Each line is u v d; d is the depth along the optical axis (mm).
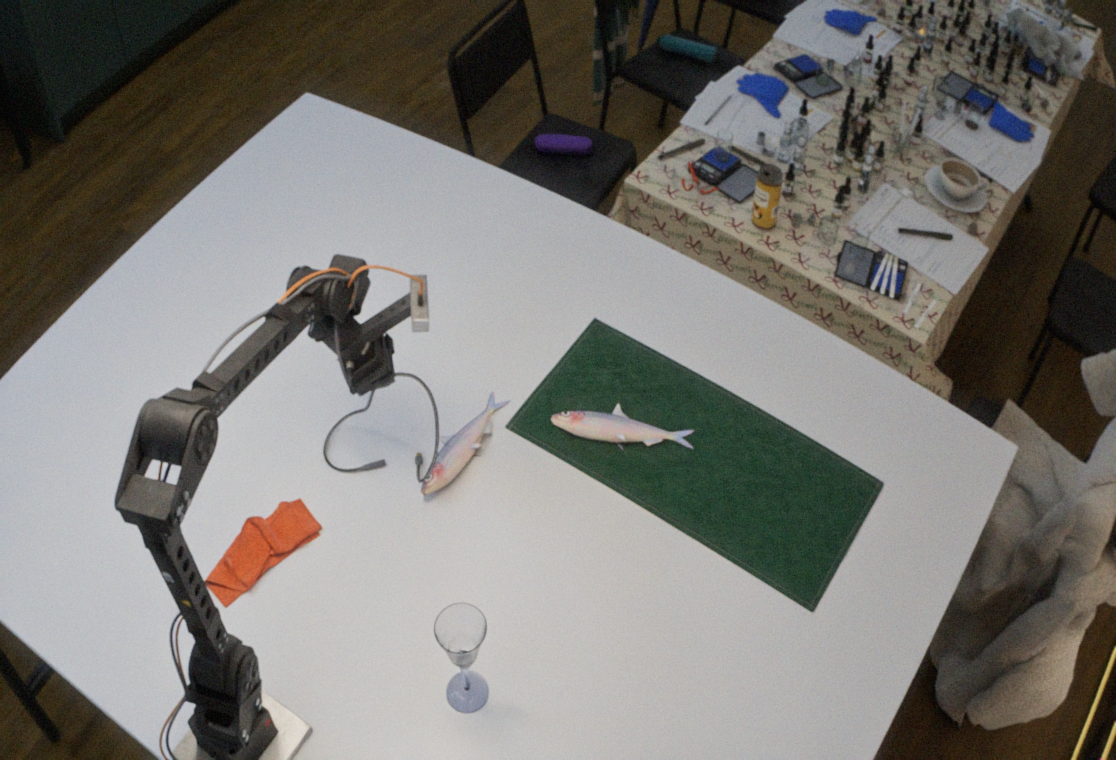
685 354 2035
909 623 1789
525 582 1841
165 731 1754
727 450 1937
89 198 3669
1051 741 2683
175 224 2250
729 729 1723
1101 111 3836
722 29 3975
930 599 1807
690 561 1848
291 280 1535
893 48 2764
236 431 1995
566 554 1861
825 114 2608
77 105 3862
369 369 1693
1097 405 2375
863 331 2367
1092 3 4264
